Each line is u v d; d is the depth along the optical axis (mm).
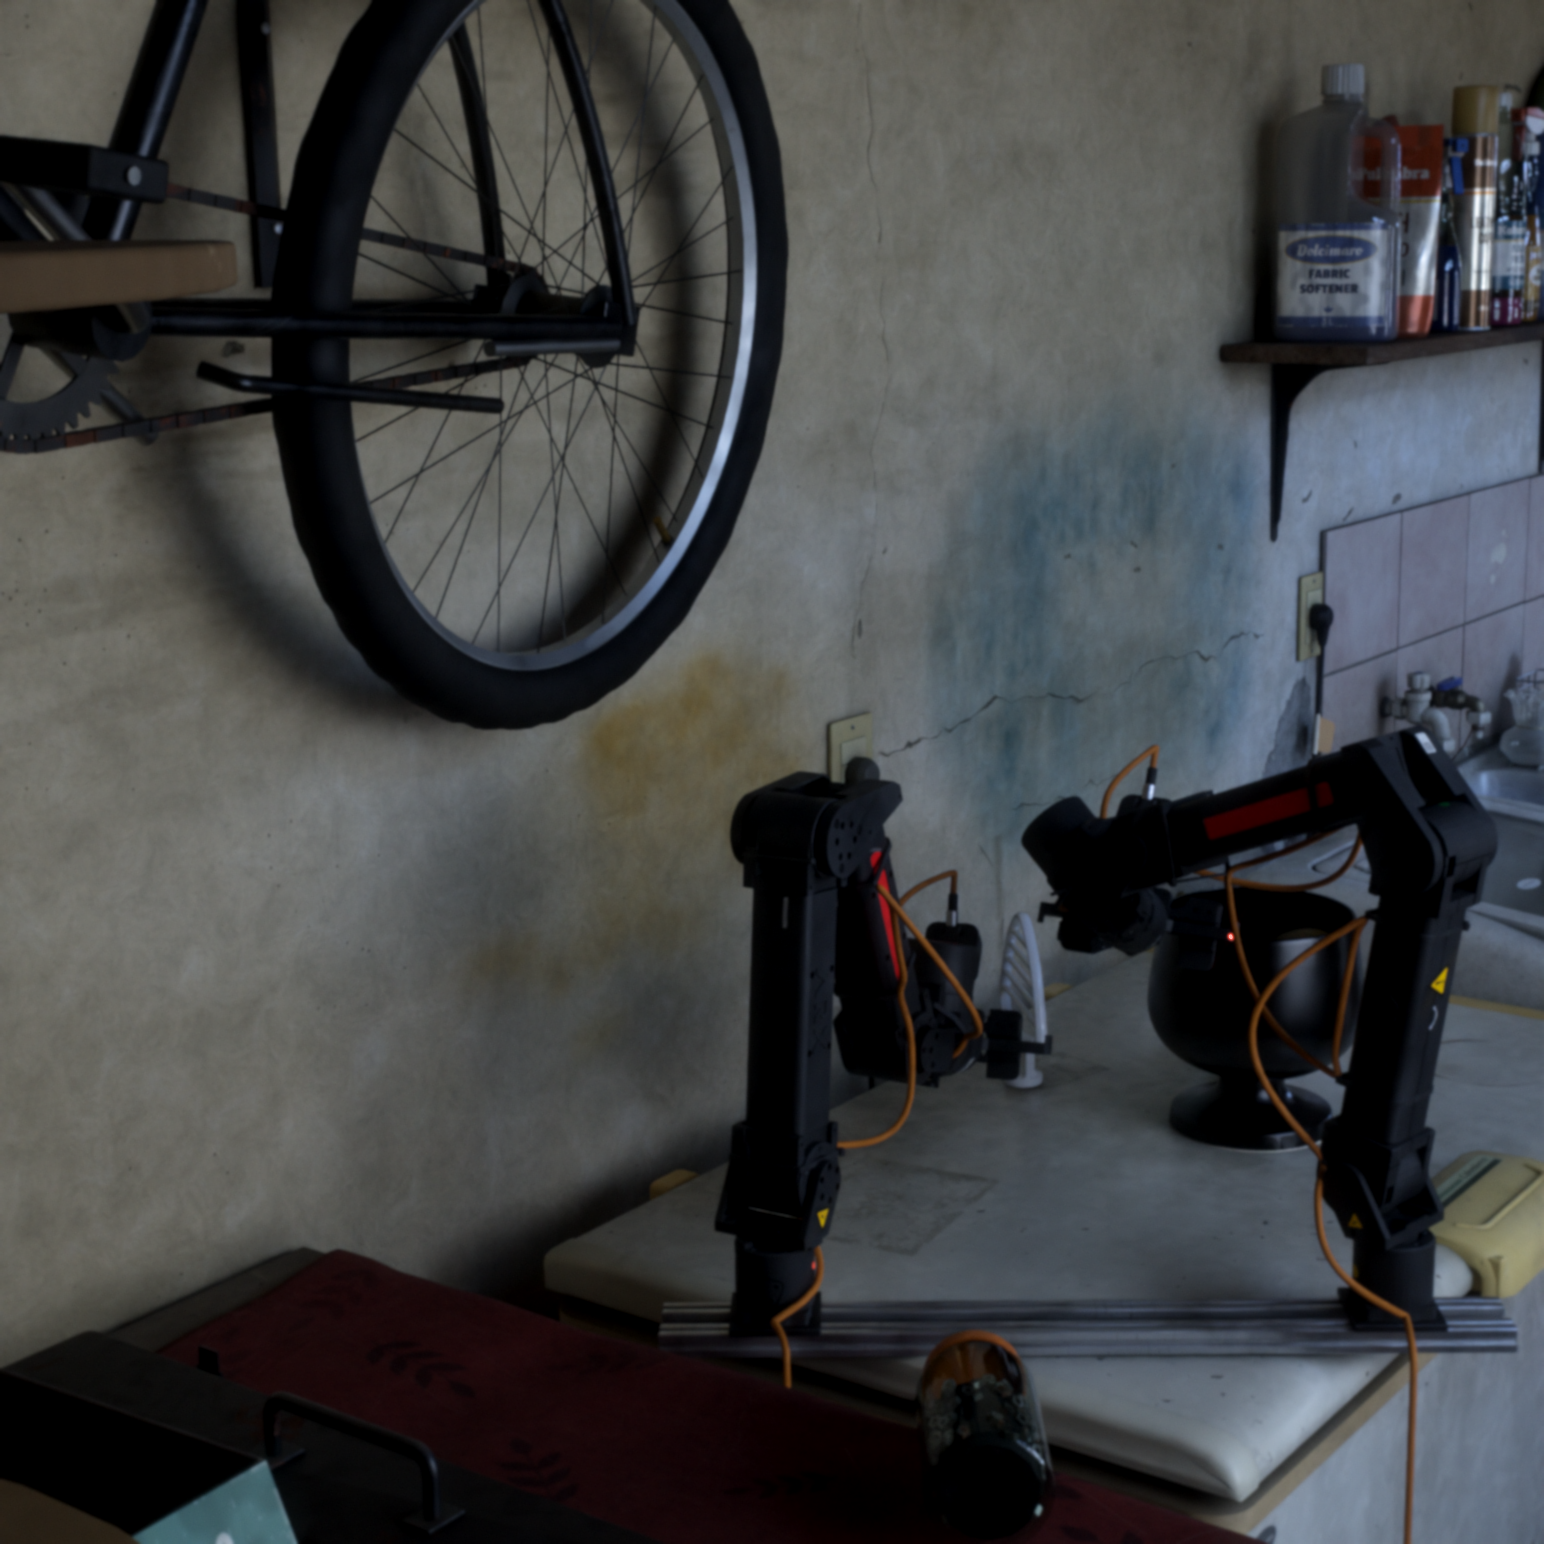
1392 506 3713
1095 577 3017
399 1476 1481
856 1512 1610
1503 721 4153
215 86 1864
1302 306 3198
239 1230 2013
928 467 2696
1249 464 3316
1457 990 2860
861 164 2535
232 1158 1998
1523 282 3516
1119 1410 1831
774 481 2477
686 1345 1927
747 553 2455
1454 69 3716
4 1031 1806
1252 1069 2294
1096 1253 2106
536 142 2149
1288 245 3193
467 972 2196
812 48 2448
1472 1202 2183
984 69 2697
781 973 1898
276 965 2013
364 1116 2113
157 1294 1951
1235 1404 1842
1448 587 3894
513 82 2118
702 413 2373
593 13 2188
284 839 2004
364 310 1874
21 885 1804
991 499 2807
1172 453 3139
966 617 2792
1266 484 3364
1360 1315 1918
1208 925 2138
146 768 1884
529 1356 1851
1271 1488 1822
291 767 2002
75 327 1545
